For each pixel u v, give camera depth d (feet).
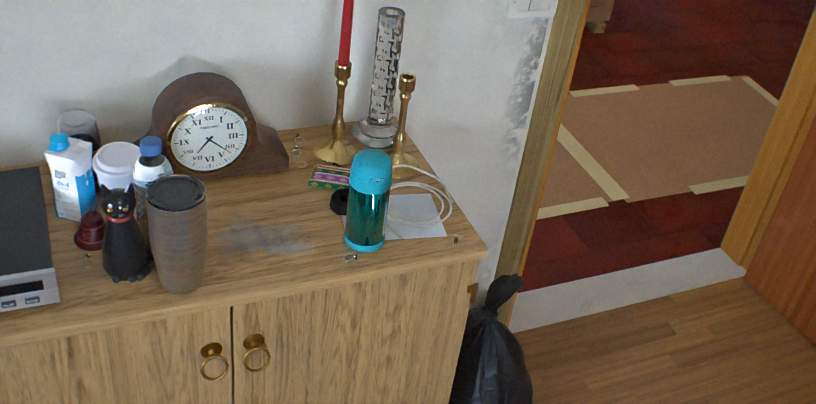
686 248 9.631
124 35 5.037
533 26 6.173
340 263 4.875
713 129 11.792
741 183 10.805
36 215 4.527
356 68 5.814
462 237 5.177
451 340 5.560
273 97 5.700
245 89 5.581
